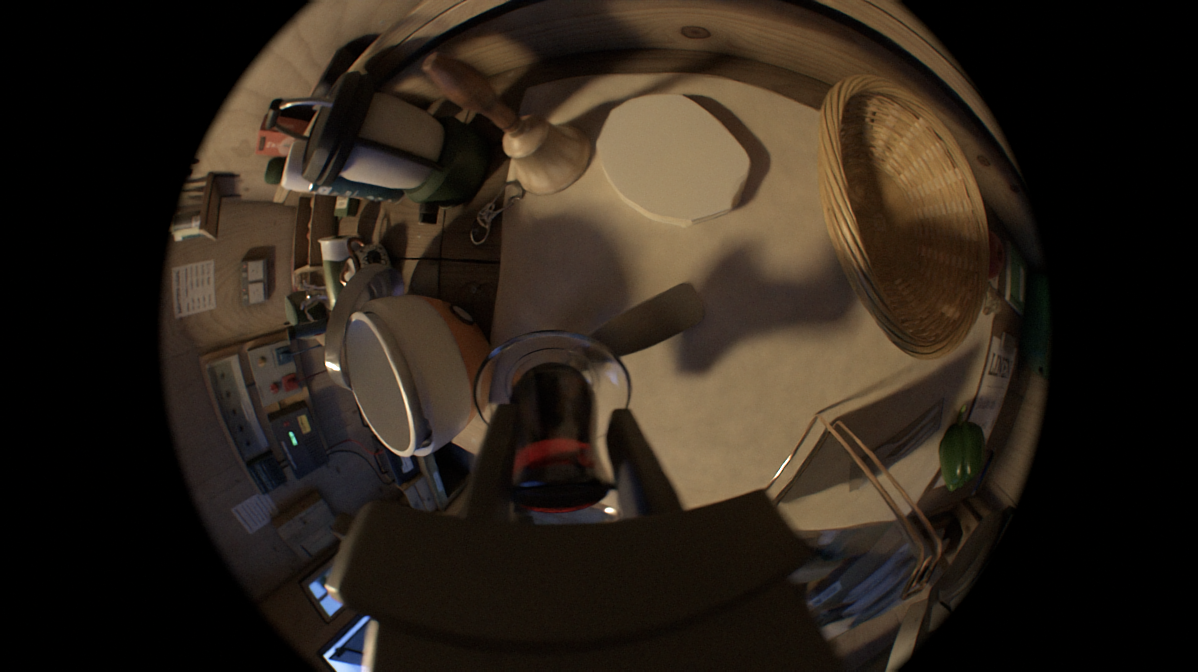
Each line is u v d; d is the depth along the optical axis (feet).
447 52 0.440
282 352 1.774
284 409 1.784
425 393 0.528
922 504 0.455
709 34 0.370
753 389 0.675
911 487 0.493
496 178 0.751
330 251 0.837
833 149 0.277
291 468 1.624
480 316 0.882
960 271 0.240
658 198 0.575
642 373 0.758
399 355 0.504
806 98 0.412
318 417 2.546
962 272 0.232
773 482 0.709
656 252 0.674
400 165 0.472
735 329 0.658
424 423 0.554
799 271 0.571
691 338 0.697
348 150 0.290
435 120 0.505
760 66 0.423
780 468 0.683
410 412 0.495
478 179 0.737
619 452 0.285
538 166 0.598
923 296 0.375
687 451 0.773
